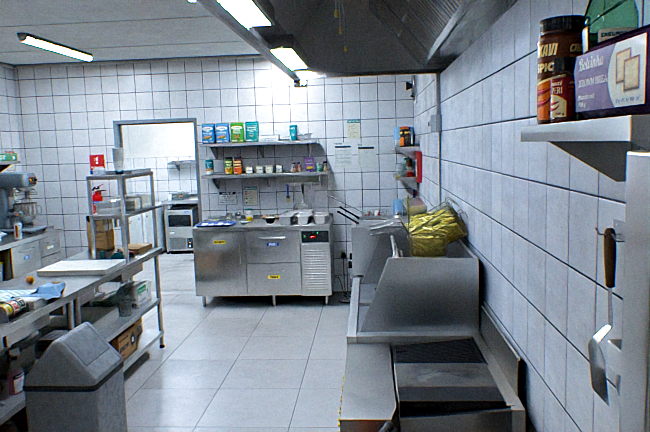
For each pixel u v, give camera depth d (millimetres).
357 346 2698
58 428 2978
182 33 5527
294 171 6878
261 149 7001
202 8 4562
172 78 7037
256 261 6526
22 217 6522
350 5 4239
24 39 5263
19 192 6685
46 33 5320
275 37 3317
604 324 1358
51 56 6600
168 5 4431
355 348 2672
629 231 254
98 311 4586
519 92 2069
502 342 2246
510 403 1983
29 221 6607
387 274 2768
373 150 6967
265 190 7121
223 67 6978
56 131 7218
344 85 6903
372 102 6904
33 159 7282
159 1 4302
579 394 1536
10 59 6715
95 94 7128
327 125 6973
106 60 7024
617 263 1278
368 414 2020
